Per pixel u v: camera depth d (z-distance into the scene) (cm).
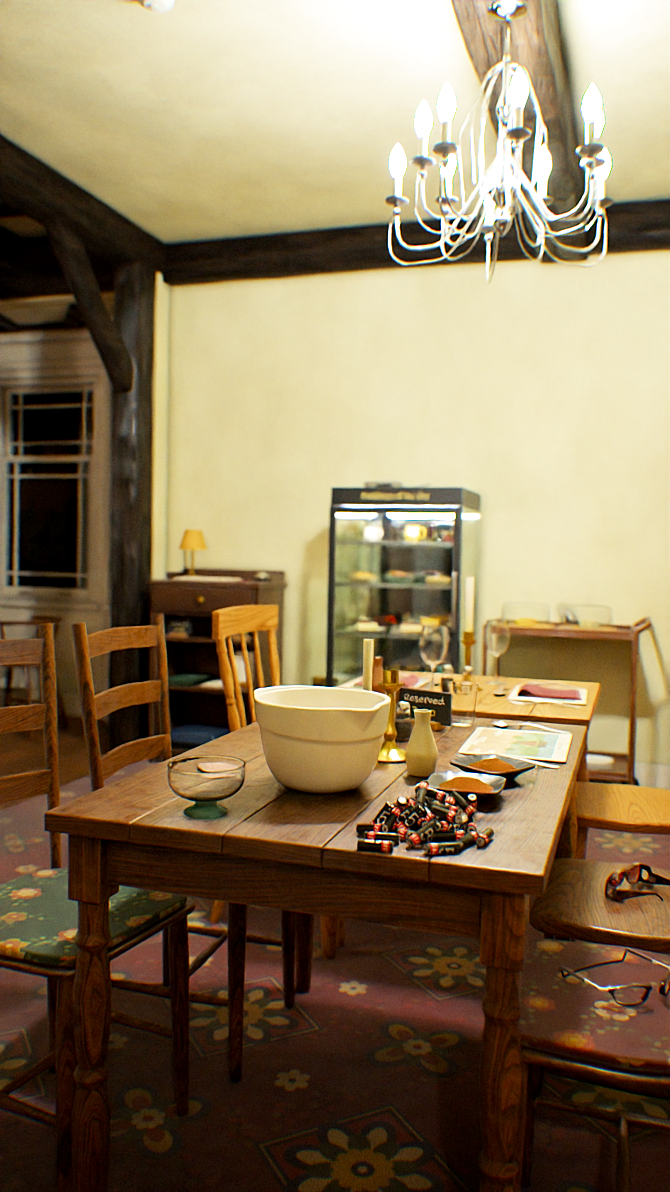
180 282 515.2
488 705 249.1
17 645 194.2
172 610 484.3
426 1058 209.0
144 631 233.9
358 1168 171.1
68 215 427.8
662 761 449.2
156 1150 175.0
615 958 158.7
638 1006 141.8
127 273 492.8
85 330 606.4
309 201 447.3
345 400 493.7
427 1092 195.8
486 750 188.9
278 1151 175.5
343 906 130.4
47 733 198.9
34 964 155.7
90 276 454.1
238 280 510.0
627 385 449.3
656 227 435.0
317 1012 228.8
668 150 383.3
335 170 410.4
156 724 495.6
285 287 502.5
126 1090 194.2
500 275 466.6
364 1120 185.6
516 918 121.1
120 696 221.9
